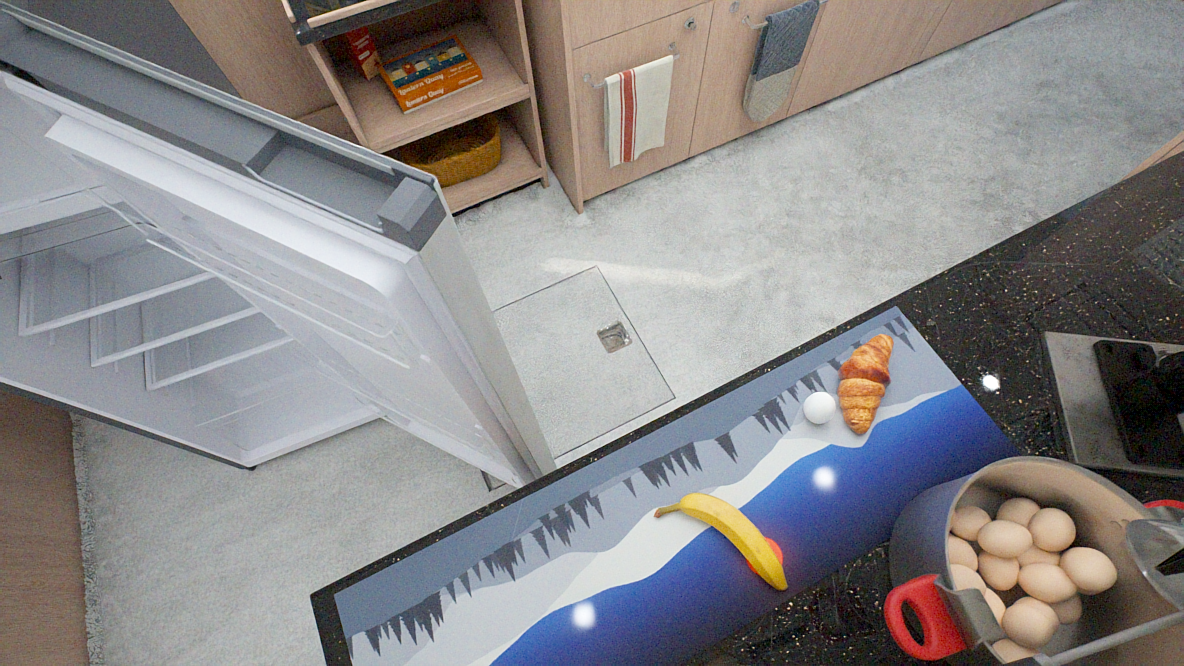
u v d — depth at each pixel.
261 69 1.758
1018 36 2.497
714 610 0.725
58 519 1.597
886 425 0.828
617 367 1.845
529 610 0.729
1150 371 0.766
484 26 1.899
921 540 0.669
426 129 1.689
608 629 0.718
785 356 0.881
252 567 1.596
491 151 2.003
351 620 0.727
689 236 2.063
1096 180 2.140
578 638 0.714
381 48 1.860
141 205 0.723
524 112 1.940
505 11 1.612
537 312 1.938
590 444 1.735
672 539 0.764
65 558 1.565
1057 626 0.667
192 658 1.502
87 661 1.499
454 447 1.627
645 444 0.822
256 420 1.706
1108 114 2.285
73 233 1.256
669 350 1.867
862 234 2.055
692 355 1.858
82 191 0.877
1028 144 2.227
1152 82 2.354
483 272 2.011
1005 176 2.158
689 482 0.797
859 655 0.702
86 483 1.709
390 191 0.509
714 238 2.057
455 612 0.730
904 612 0.711
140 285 1.447
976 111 2.309
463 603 0.734
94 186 0.879
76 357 1.183
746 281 1.976
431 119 1.677
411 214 0.465
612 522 0.775
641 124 1.791
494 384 0.796
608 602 0.732
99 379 1.220
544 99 1.863
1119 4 2.567
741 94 1.995
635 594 0.735
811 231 2.061
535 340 1.892
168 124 0.527
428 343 0.649
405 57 1.766
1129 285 0.925
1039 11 2.550
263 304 0.969
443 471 1.706
